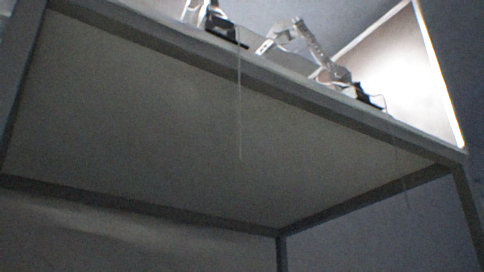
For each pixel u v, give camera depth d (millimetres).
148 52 1066
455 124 1669
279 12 3265
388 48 2141
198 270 2204
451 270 3666
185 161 1631
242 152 1566
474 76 4006
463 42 3583
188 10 1607
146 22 950
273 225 2377
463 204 1510
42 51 1060
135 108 1295
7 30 745
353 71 2331
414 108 1892
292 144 1512
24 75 1070
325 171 1724
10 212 1792
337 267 2835
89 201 1880
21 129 1404
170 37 972
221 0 3154
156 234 2150
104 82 1176
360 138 1476
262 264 2470
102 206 2044
